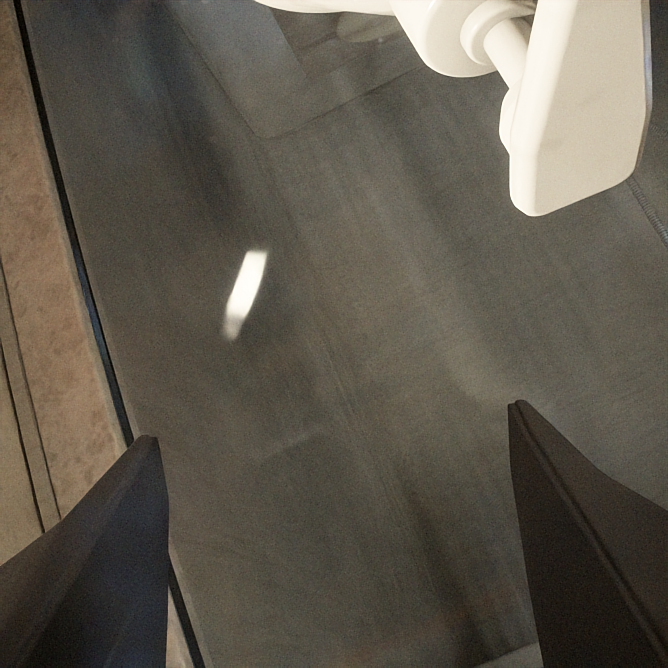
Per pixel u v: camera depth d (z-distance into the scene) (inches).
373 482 39.66
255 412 25.93
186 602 12.25
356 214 56.15
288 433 28.62
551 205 6.18
